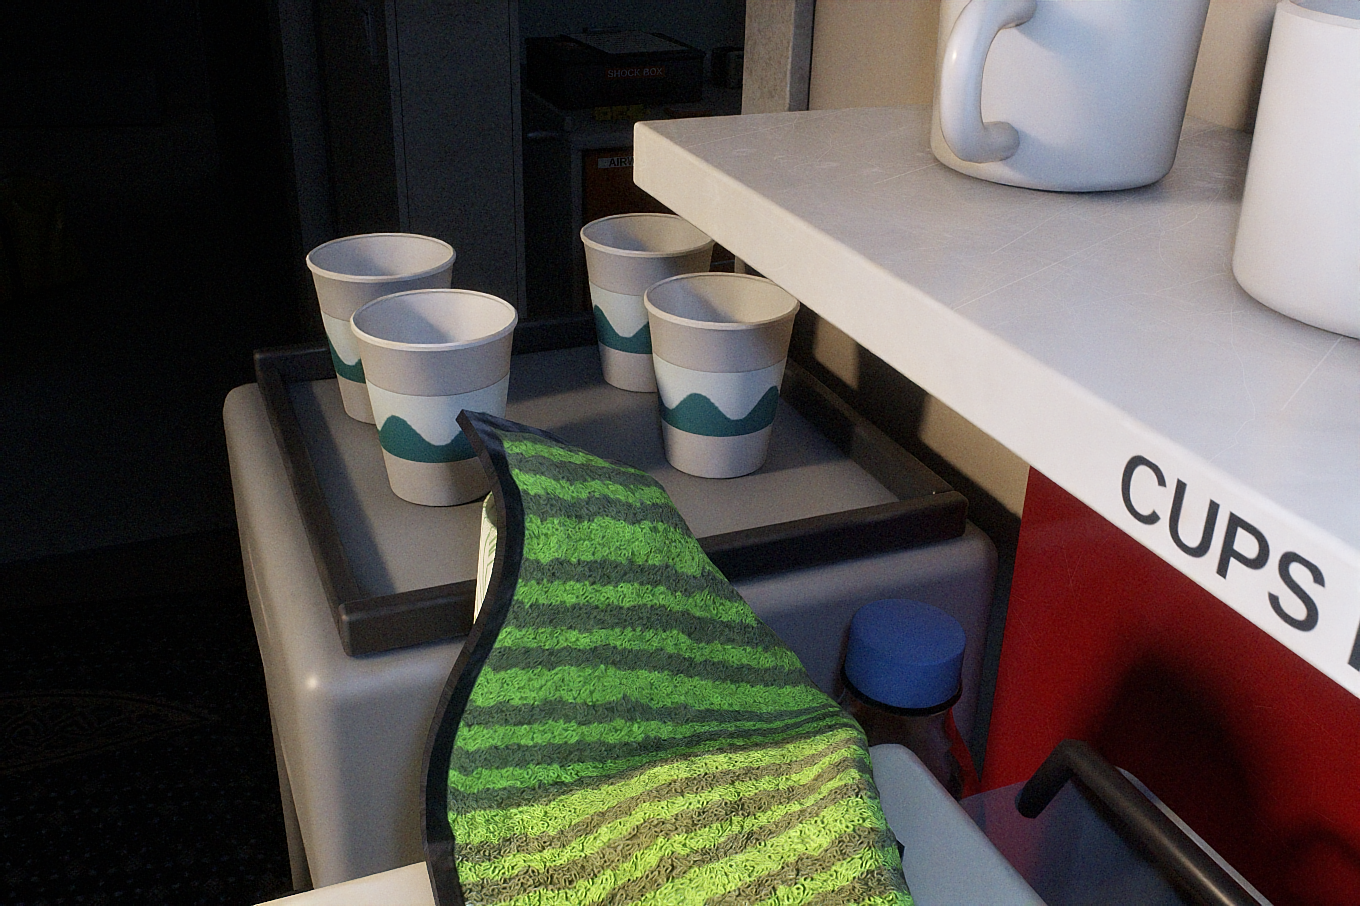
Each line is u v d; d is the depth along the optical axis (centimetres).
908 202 37.0
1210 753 51.0
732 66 249.8
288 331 377.2
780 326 62.6
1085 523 56.0
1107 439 24.9
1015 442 27.6
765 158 41.0
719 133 43.9
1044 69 36.4
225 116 478.5
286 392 71.5
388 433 61.2
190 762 184.5
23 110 601.8
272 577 57.9
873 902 32.9
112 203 500.3
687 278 67.2
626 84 233.1
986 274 31.5
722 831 35.9
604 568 38.5
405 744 52.8
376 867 54.8
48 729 190.0
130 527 284.0
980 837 38.7
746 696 43.1
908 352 30.9
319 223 255.0
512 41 184.5
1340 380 26.2
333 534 57.7
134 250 451.1
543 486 37.6
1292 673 46.6
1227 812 50.6
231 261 443.4
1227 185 39.6
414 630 52.0
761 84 77.5
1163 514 23.7
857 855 34.2
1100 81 36.3
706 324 61.1
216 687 200.5
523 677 37.8
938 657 47.0
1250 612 22.1
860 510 59.2
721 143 42.7
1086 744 41.8
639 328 72.9
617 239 76.6
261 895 166.1
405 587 56.2
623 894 34.7
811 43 74.1
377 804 53.5
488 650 36.6
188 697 197.8
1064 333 28.1
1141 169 37.9
